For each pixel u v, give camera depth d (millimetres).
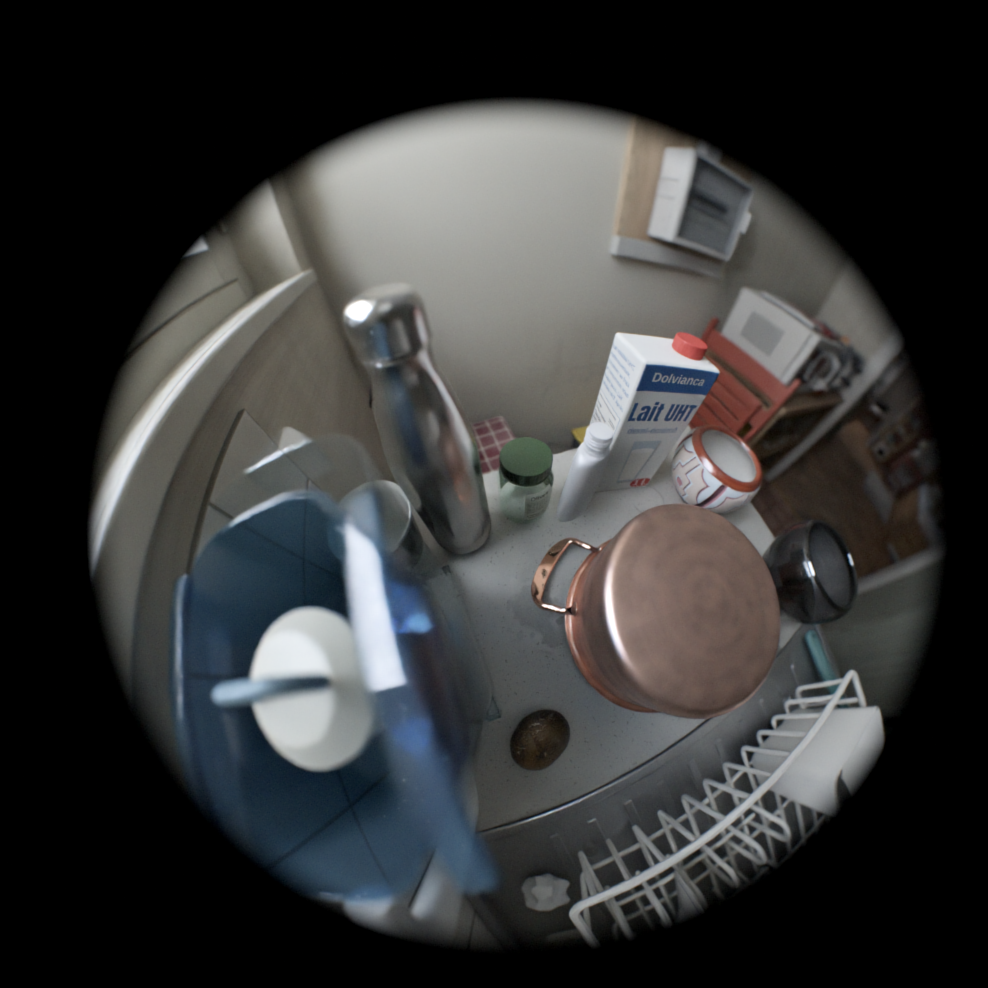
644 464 291
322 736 53
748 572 173
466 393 726
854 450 1901
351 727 58
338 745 55
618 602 165
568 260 454
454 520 215
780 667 226
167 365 98
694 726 204
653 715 214
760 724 197
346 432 383
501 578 284
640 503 330
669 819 134
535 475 234
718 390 751
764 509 1394
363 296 77
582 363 766
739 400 699
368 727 62
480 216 322
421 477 160
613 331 680
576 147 208
